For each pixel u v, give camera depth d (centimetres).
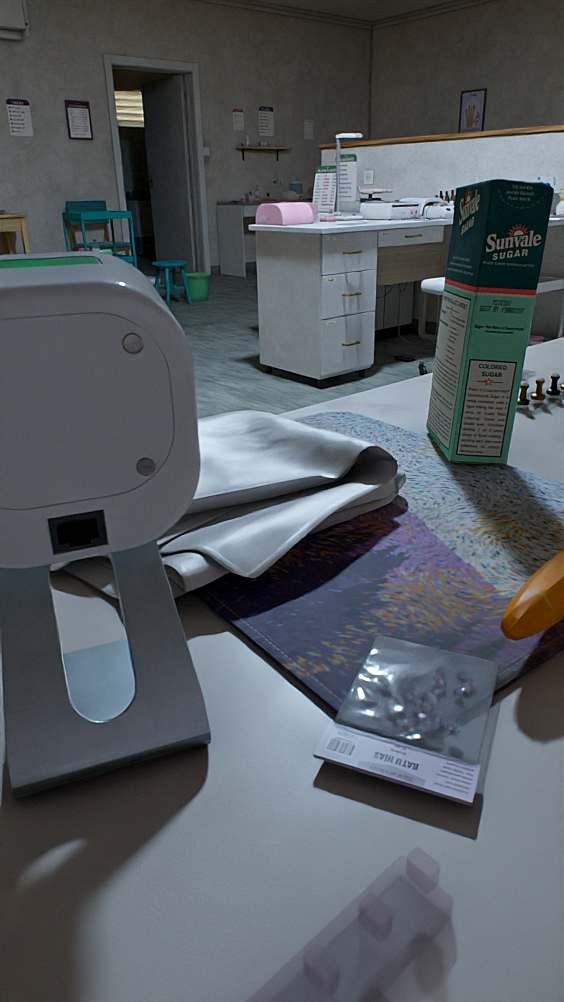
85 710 24.9
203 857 20.1
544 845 20.3
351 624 30.1
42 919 18.5
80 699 25.5
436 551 36.0
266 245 346.2
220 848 20.4
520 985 16.8
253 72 762.1
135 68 686.9
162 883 19.4
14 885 19.4
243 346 441.1
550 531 37.8
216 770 23.1
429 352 415.8
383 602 31.7
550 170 366.3
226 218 775.4
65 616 31.6
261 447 44.9
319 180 482.8
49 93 636.3
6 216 597.5
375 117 878.5
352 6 764.9
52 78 634.2
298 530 34.1
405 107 840.5
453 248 48.1
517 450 50.0
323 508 35.6
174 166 779.4
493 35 733.2
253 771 23.0
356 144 459.3
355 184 471.0
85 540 21.1
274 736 24.5
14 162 634.7
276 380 362.6
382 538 37.4
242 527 34.1
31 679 22.3
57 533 20.4
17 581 23.0
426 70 805.1
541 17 691.0
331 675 27.0
